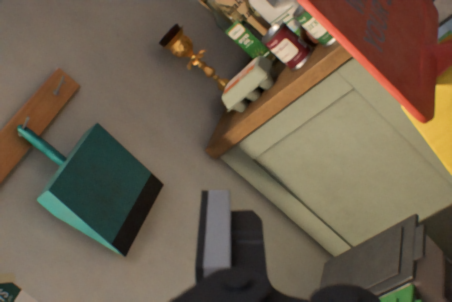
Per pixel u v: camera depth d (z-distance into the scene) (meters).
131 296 1.423
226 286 0.113
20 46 1.572
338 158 1.752
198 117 1.884
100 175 1.442
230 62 2.133
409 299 1.419
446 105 0.672
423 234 1.552
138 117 1.721
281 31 1.625
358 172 1.762
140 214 1.474
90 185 1.409
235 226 0.145
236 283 0.113
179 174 1.715
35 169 1.424
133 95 1.750
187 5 2.136
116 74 1.748
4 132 1.395
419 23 0.724
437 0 1.416
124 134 1.656
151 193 1.528
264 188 1.876
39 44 1.617
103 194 1.423
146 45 1.893
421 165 1.693
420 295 1.508
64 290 1.322
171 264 1.544
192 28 2.089
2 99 1.458
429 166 1.688
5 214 1.320
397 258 1.552
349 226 1.888
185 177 1.724
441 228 1.802
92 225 1.364
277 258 1.803
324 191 1.834
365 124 1.664
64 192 1.351
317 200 1.861
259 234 0.142
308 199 1.867
